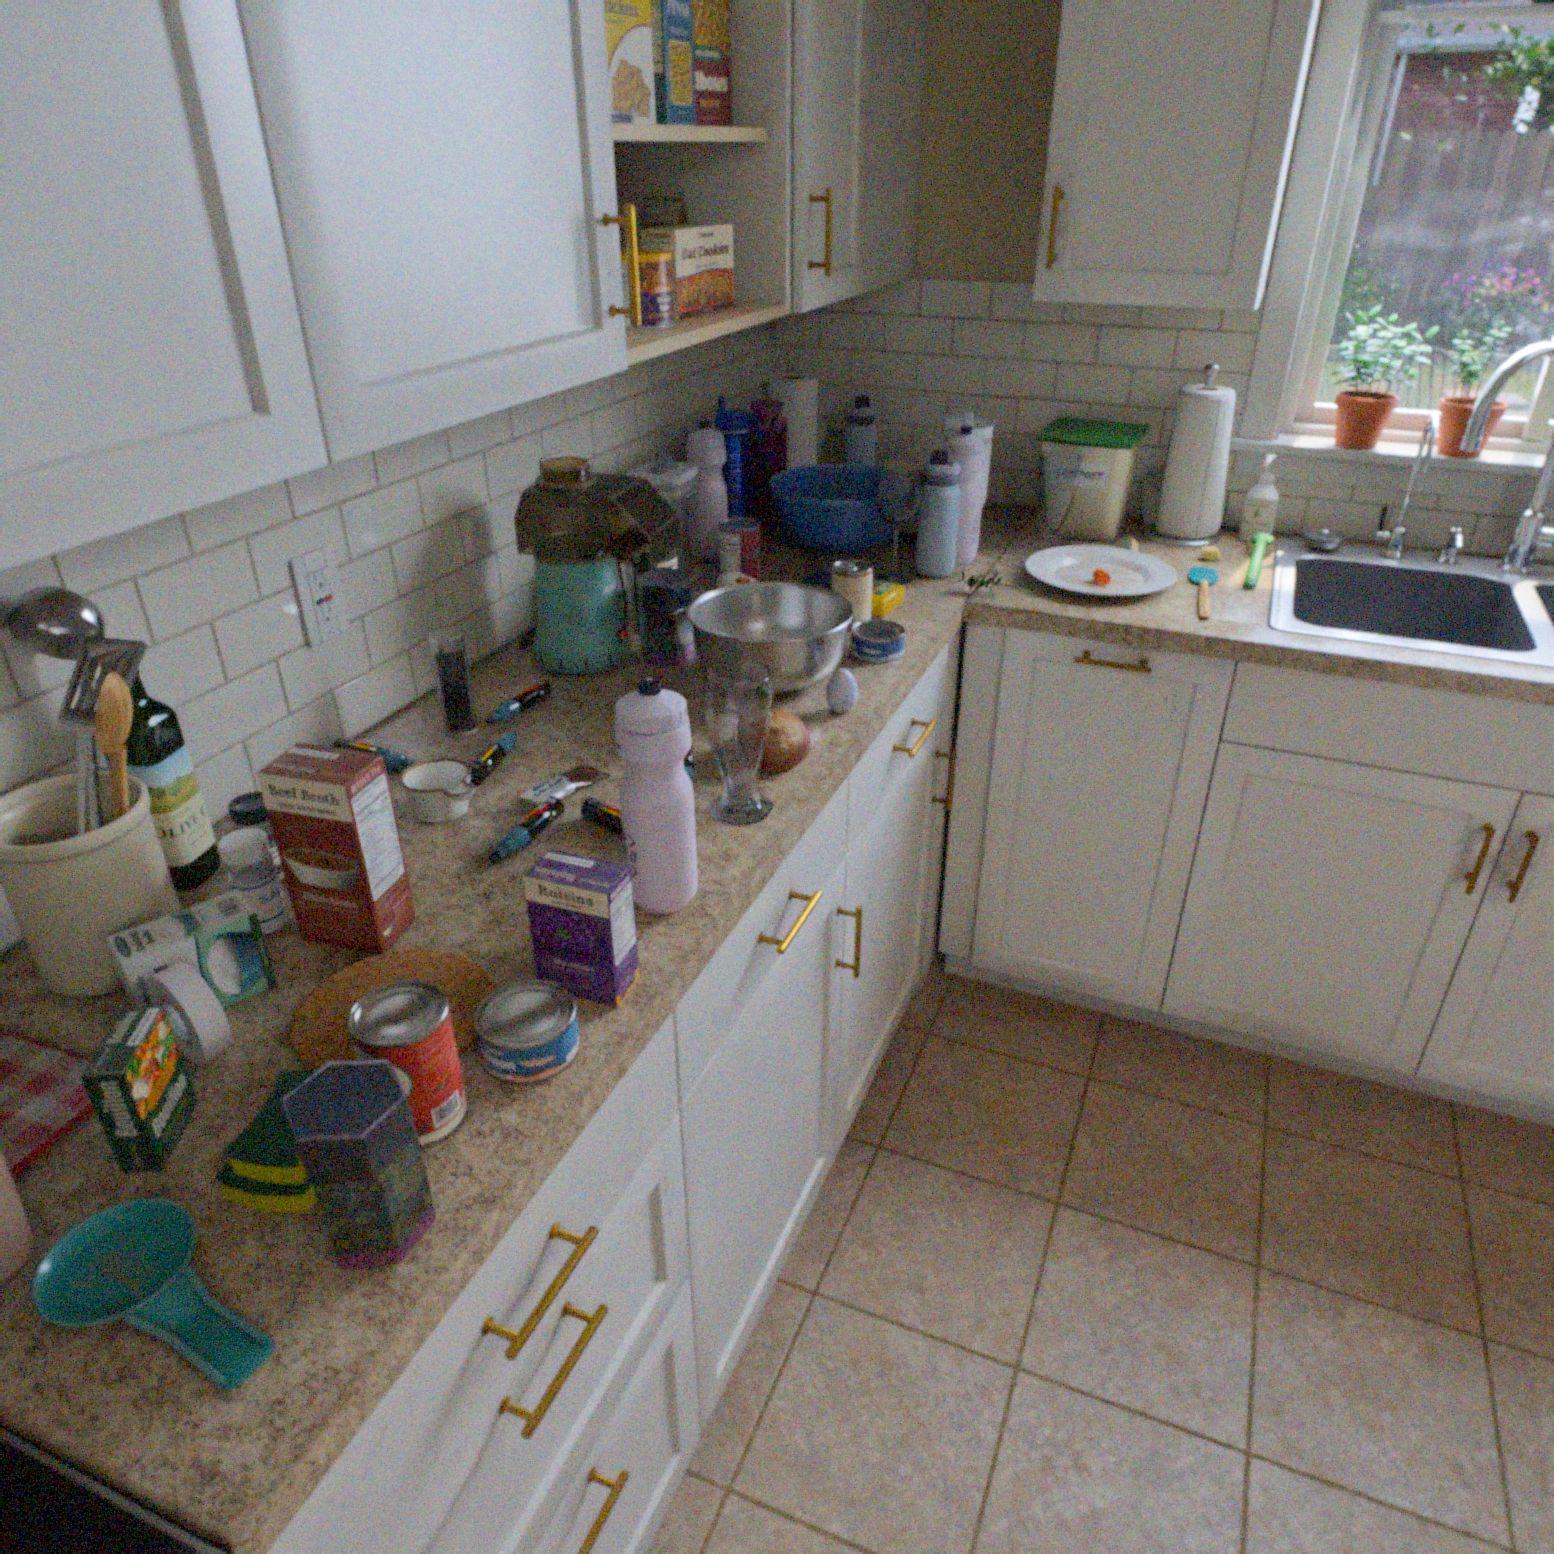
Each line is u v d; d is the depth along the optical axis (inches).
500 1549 39.36
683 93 61.33
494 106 42.33
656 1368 49.86
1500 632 78.76
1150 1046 90.24
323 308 36.24
